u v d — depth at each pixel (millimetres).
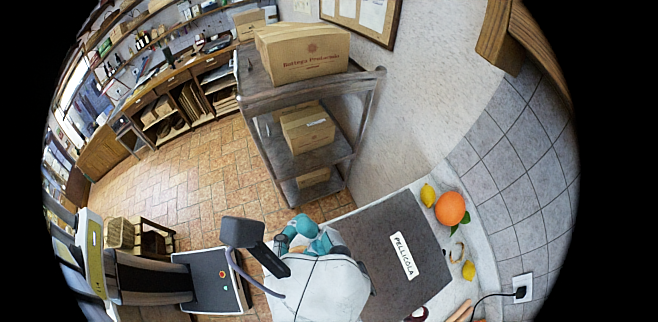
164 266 640
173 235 1211
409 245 322
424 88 402
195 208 1365
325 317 79
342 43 457
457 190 373
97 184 1517
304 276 103
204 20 1219
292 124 835
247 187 1472
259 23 1201
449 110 346
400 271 294
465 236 352
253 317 896
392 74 507
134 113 1191
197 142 1797
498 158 224
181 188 1476
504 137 194
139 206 1347
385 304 258
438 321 236
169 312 575
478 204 308
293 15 1100
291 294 92
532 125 105
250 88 530
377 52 520
